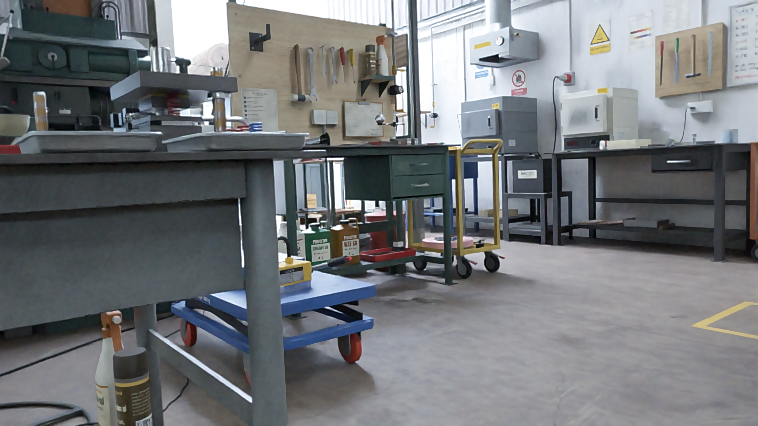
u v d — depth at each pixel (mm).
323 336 1892
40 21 4216
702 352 2059
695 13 4390
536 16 5531
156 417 1286
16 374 2123
